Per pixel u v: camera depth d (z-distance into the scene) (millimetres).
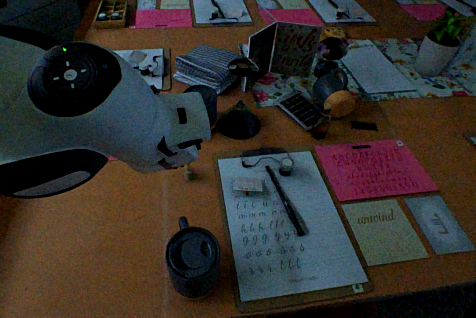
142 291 523
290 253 573
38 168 266
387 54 1118
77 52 251
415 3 1486
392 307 1185
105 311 499
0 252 563
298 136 803
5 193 276
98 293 519
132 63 1017
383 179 708
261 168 716
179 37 1164
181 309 505
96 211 630
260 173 706
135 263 557
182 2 1395
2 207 630
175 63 943
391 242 596
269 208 641
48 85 238
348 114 872
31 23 1404
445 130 835
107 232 598
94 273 542
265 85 957
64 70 245
